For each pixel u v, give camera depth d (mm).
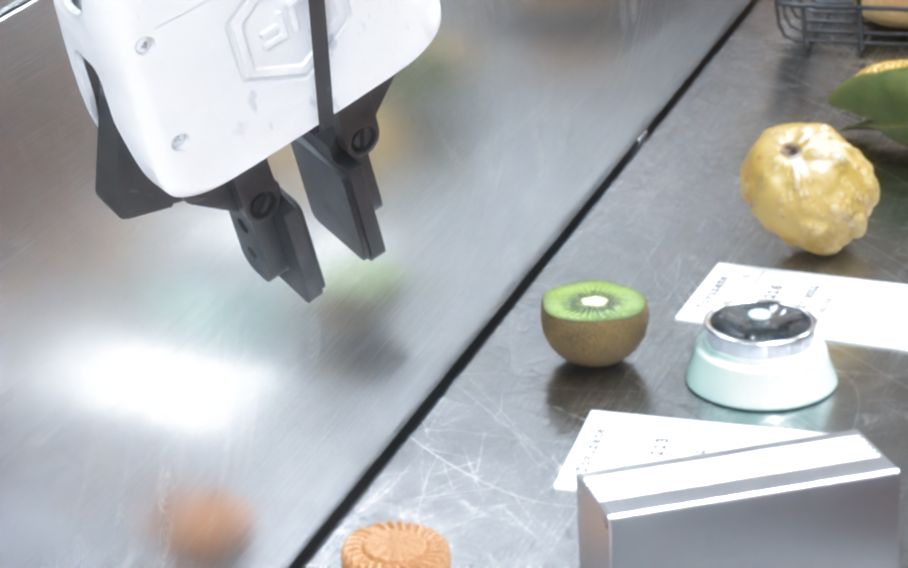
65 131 750
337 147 681
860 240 1220
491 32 1136
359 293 994
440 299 1089
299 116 638
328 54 629
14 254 724
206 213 850
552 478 995
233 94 621
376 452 1023
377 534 934
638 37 1387
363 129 678
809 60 1521
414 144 1046
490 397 1077
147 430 816
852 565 845
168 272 824
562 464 1007
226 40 611
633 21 1375
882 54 1520
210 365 860
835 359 1084
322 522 970
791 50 1545
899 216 1248
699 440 1015
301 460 945
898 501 840
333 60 635
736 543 834
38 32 730
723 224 1258
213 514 870
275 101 630
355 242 699
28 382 737
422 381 1073
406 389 1054
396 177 1027
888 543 845
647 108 1415
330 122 645
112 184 645
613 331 1075
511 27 1165
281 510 929
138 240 801
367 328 1005
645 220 1274
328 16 628
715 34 1568
